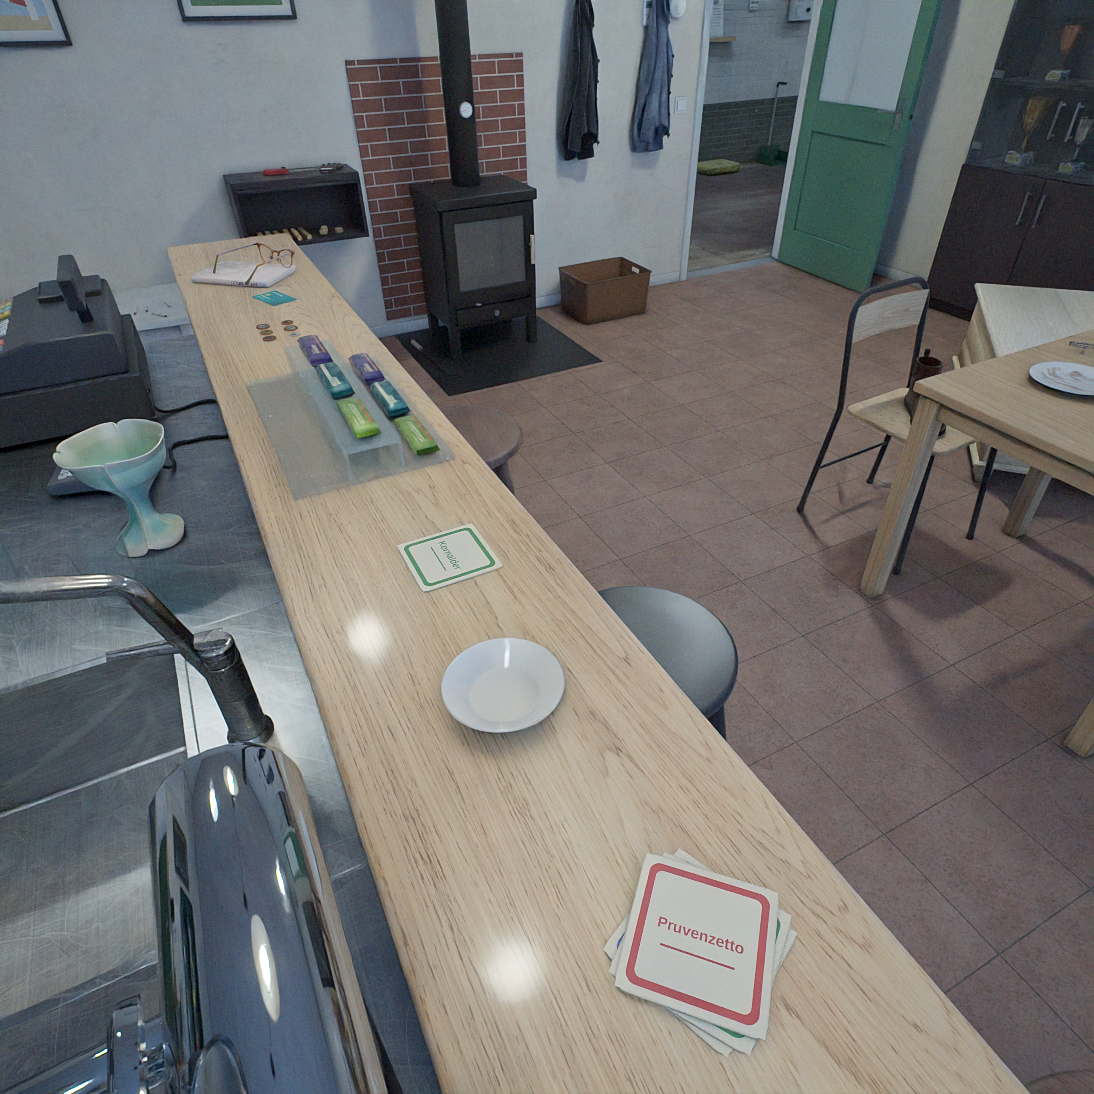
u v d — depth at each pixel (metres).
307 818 0.388
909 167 4.696
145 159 3.364
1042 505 2.827
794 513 2.807
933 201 4.618
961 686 2.104
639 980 0.459
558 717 0.632
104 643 1.011
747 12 7.479
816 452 3.174
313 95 3.527
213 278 1.588
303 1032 0.289
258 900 0.328
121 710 1.037
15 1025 0.641
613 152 4.367
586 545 2.661
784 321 4.428
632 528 2.742
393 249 4.068
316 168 3.556
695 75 4.350
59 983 0.861
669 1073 0.425
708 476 3.029
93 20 3.049
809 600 2.406
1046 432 1.755
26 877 0.964
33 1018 0.646
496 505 0.896
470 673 0.657
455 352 4.020
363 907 0.714
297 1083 0.274
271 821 0.365
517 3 3.720
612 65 4.097
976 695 2.077
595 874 0.520
